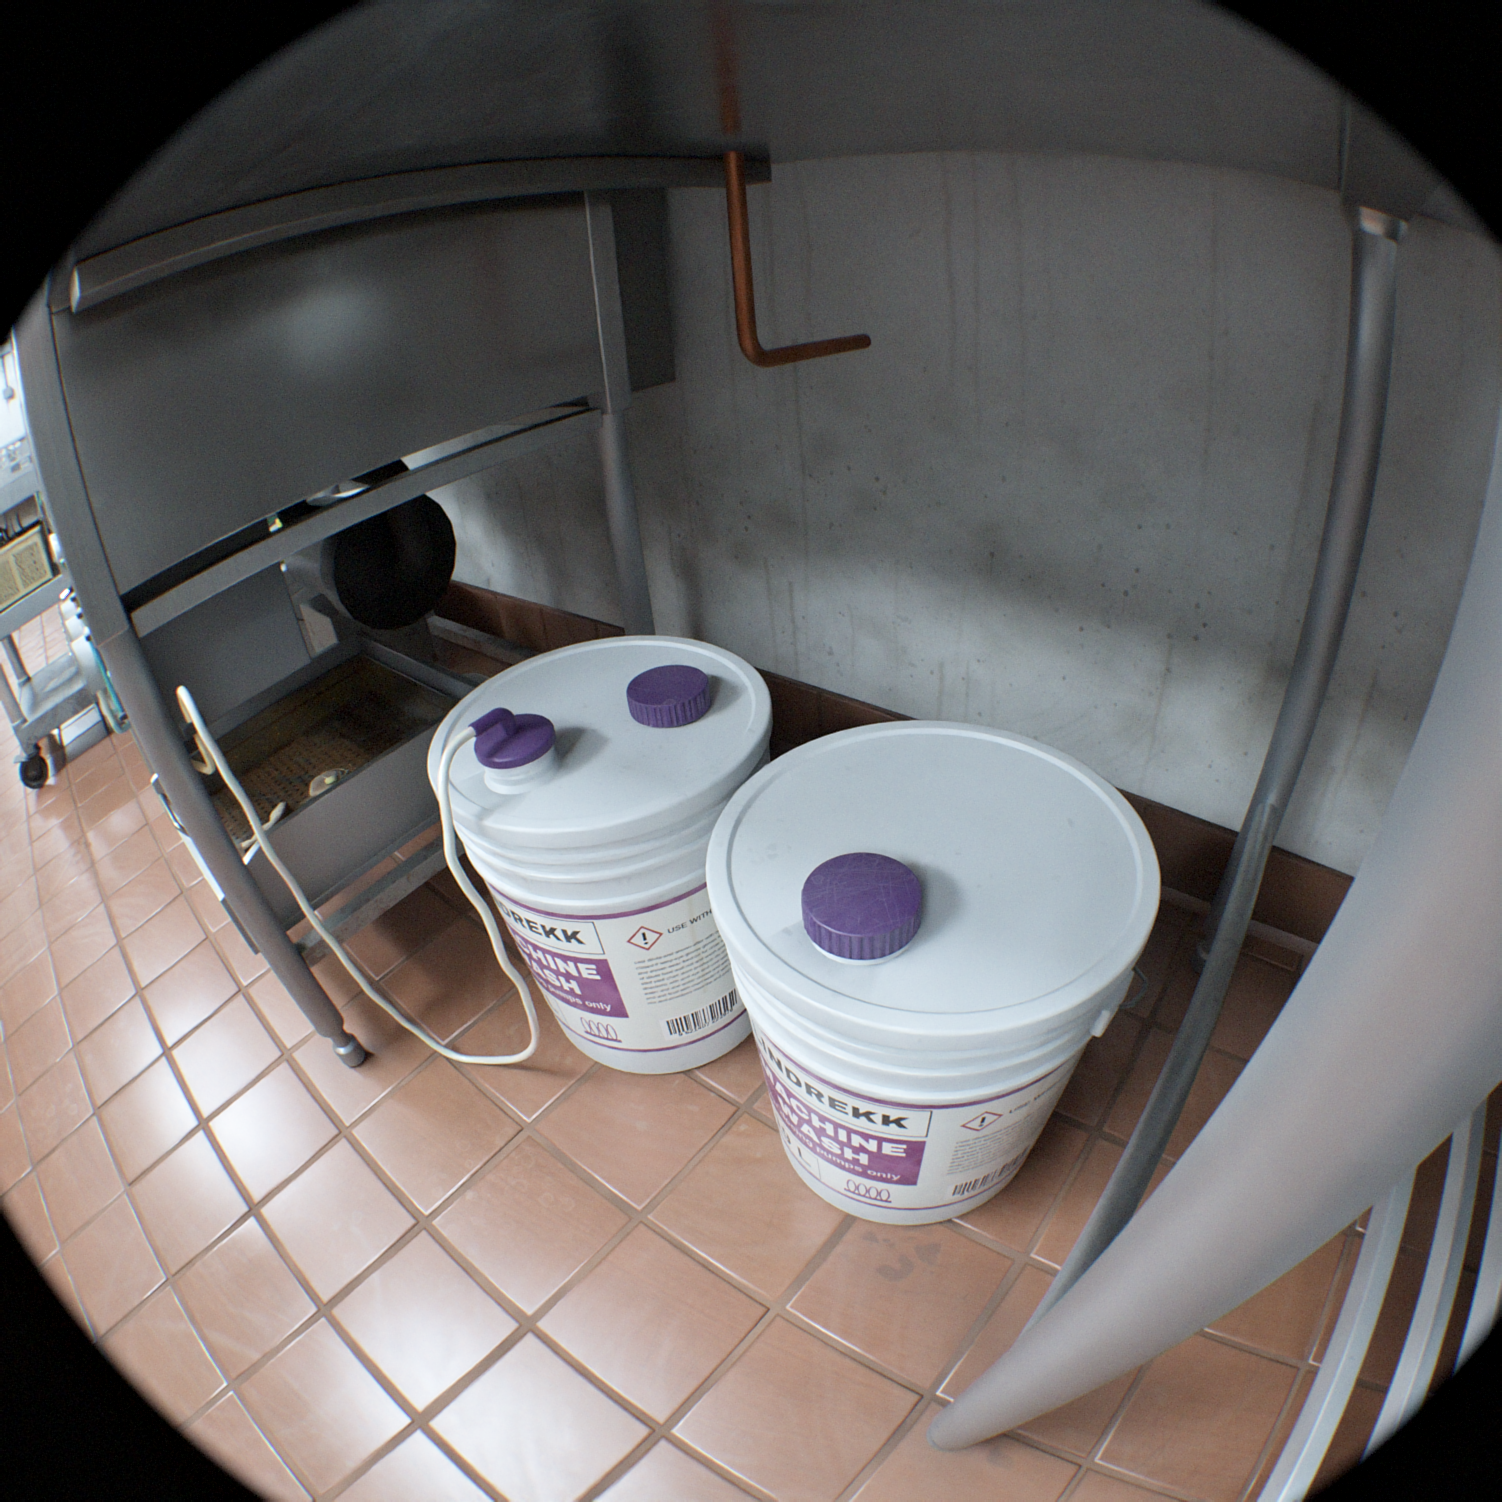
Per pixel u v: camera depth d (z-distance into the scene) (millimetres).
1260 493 654
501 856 616
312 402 539
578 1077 813
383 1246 630
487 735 618
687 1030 769
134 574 461
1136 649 840
